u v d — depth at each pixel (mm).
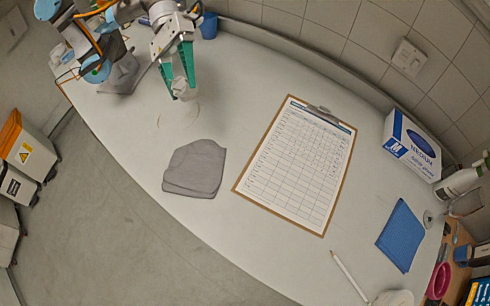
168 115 510
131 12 293
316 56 555
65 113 1521
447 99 340
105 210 1255
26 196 1066
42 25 722
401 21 303
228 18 637
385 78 474
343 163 457
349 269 356
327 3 408
